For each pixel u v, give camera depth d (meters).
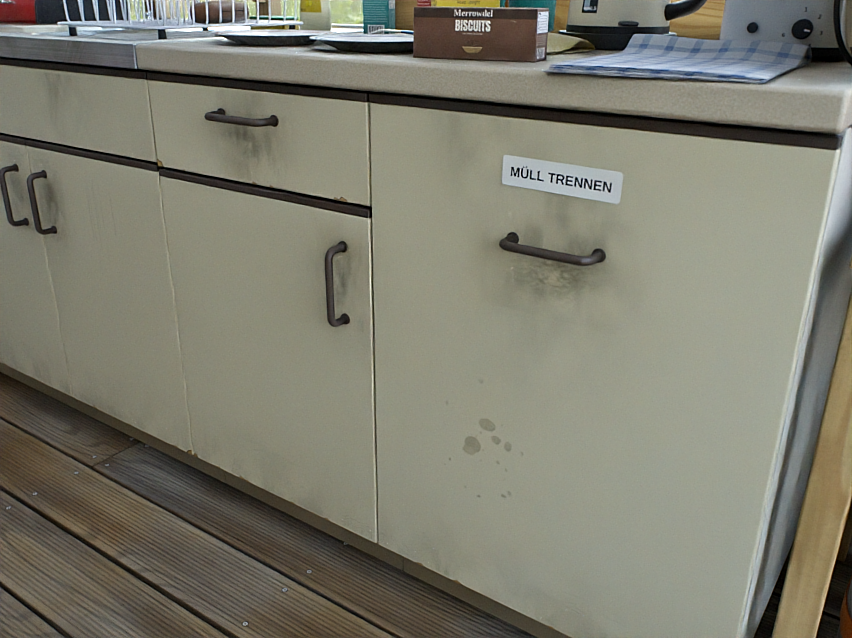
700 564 0.924
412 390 1.108
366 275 1.090
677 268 0.828
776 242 0.762
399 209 1.020
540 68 0.856
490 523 1.101
